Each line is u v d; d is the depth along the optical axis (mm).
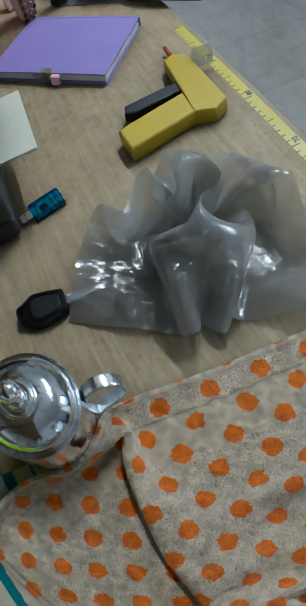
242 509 311
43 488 314
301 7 2483
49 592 246
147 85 662
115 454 346
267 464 347
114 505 317
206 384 396
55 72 662
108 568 273
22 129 504
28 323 424
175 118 582
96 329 434
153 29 754
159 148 584
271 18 2411
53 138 600
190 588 256
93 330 433
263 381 397
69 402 306
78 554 280
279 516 314
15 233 491
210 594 250
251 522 307
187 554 281
